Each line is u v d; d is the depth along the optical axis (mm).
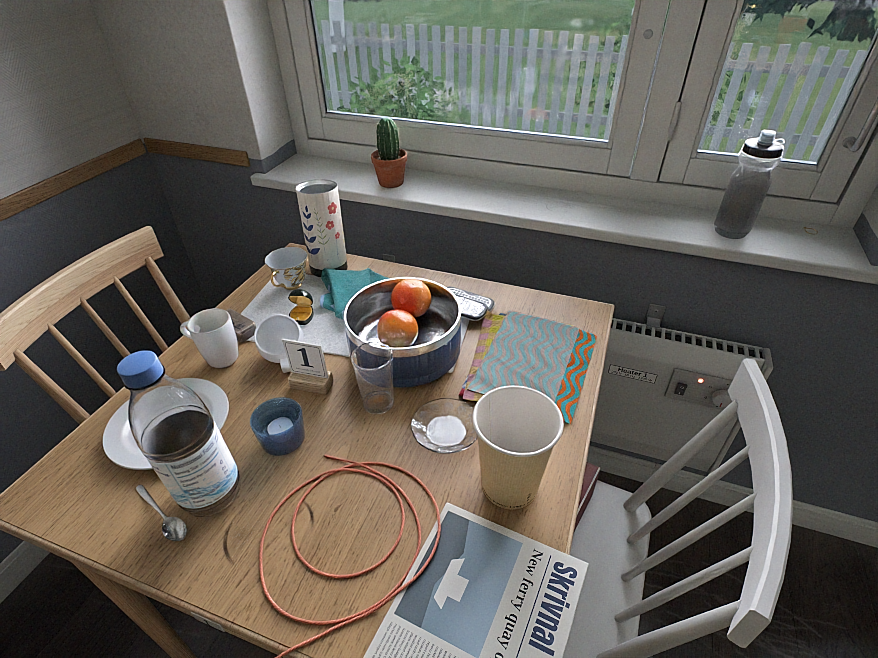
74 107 1268
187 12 1178
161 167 1505
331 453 797
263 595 635
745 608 537
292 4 1239
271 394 895
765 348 1149
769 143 967
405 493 741
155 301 1625
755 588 538
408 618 602
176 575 656
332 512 720
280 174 1377
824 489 1379
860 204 1078
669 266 1147
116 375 1547
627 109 1125
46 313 980
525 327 1005
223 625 613
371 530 699
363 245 1419
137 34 1259
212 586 644
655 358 1197
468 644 580
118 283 1112
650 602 789
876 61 935
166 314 1678
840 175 1062
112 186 1406
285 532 698
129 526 708
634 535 958
